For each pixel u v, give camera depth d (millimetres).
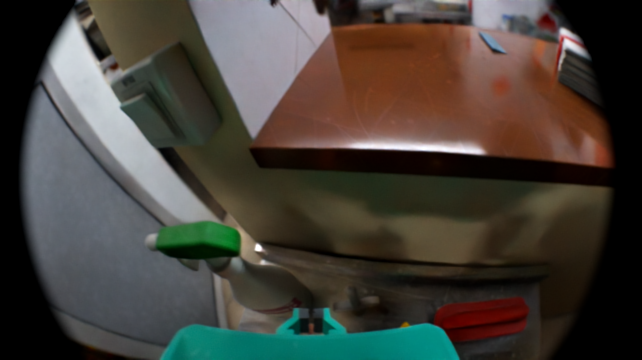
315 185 240
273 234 383
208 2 131
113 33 133
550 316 662
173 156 1151
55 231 345
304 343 134
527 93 173
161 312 657
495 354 220
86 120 597
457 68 225
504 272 272
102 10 112
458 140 153
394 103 199
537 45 258
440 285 328
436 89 202
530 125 145
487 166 145
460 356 241
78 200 474
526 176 138
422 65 241
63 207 401
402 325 294
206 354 113
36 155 317
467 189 186
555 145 125
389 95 209
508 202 181
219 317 1009
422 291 330
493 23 1423
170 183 1091
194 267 218
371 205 243
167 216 976
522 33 1021
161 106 149
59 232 359
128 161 841
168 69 132
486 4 1316
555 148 123
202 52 145
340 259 364
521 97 170
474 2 1355
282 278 272
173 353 101
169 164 1128
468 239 250
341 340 137
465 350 244
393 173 180
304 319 176
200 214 1312
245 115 197
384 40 321
